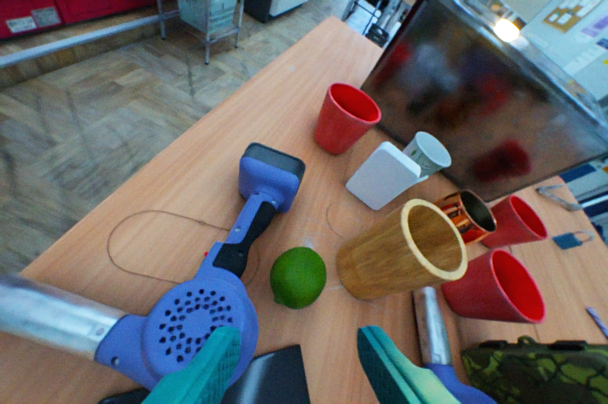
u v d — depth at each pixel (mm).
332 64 643
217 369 71
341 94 401
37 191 830
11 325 139
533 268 525
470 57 367
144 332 126
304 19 2959
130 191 244
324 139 399
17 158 856
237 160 327
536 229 447
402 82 444
